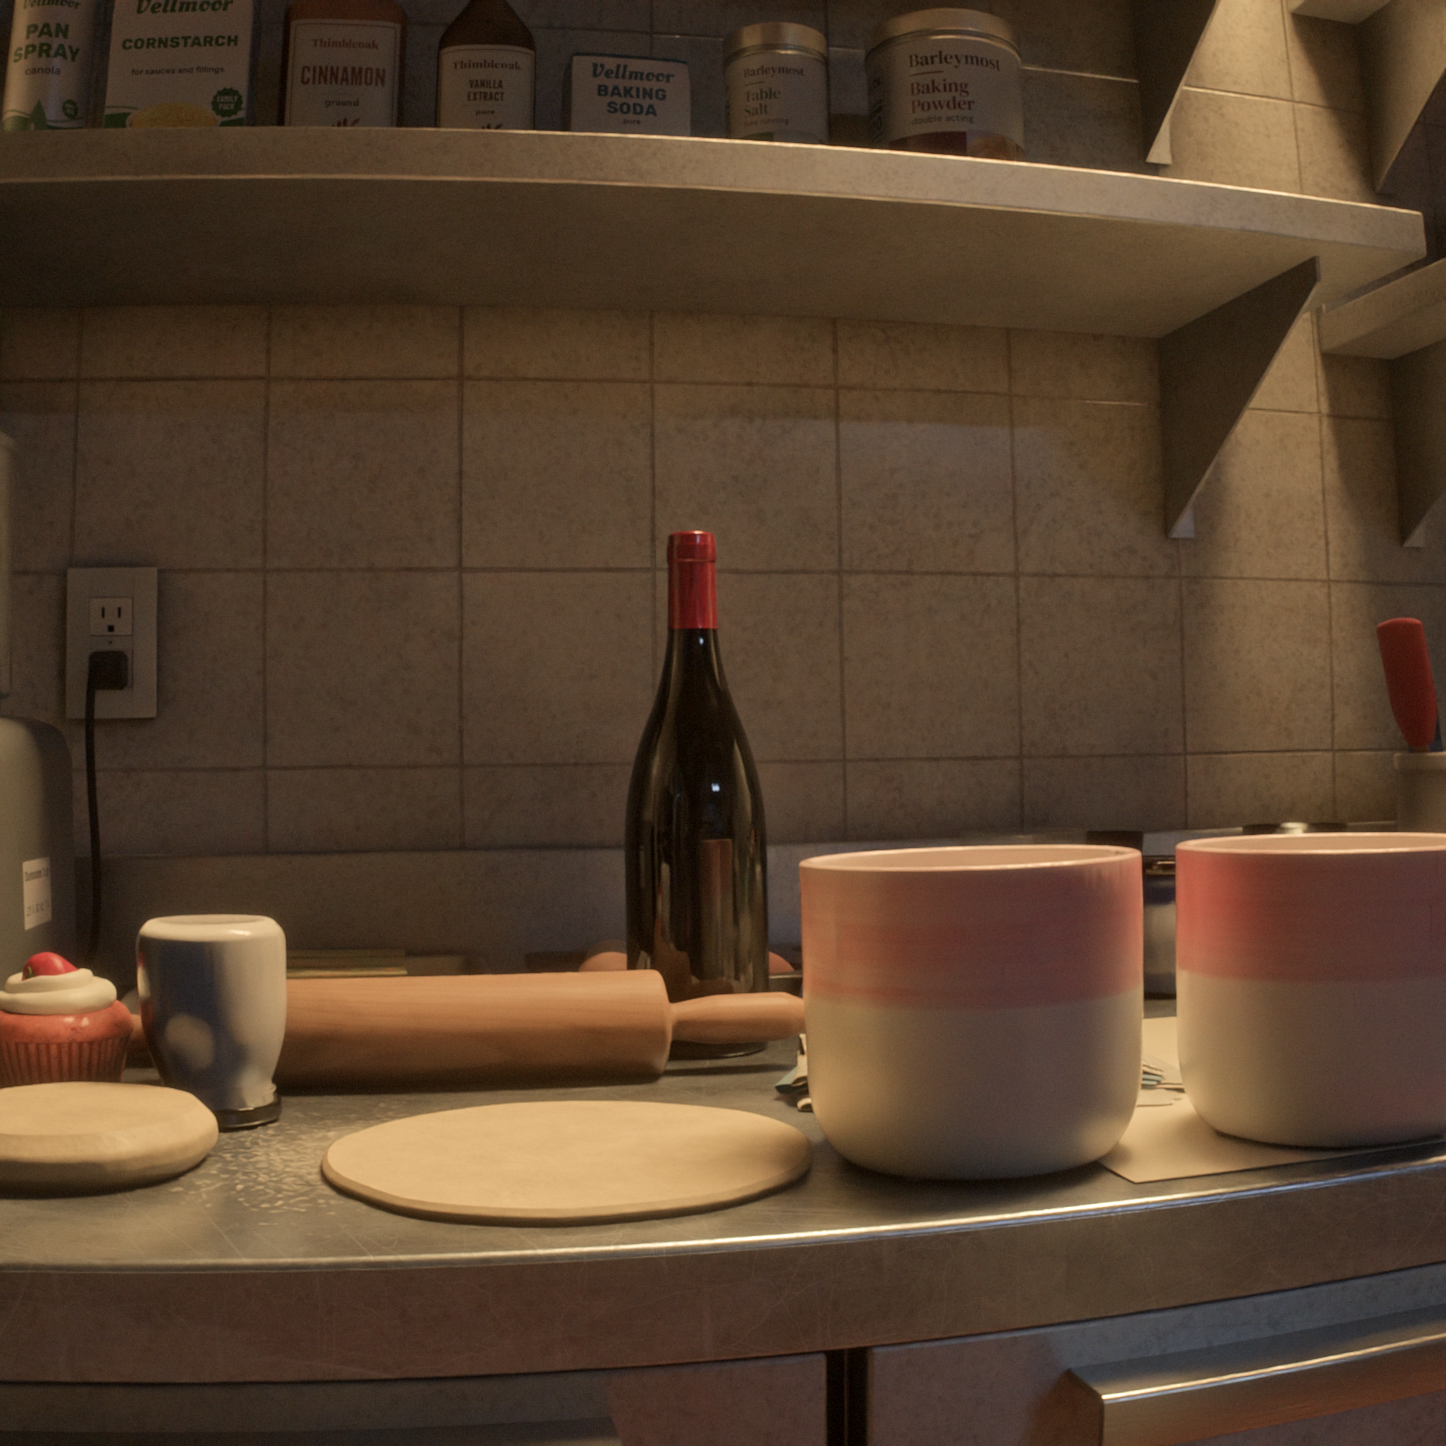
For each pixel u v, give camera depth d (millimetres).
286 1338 529
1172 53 1356
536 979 859
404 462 1284
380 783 1274
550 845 1300
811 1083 670
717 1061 917
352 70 1122
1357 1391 585
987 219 1095
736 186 1035
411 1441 532
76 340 1232
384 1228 574
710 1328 560
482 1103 802
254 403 1261
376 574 1278
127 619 1213
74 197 979
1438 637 1474
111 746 1231
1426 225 1489
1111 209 1089
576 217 1082
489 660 1294
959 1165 621
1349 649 1453
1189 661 1418
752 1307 563
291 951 1156
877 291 1275
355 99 1122
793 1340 566
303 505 1267
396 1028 825
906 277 1237
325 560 1270
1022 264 1200
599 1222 585
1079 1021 621
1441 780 1287
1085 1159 635
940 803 1367
